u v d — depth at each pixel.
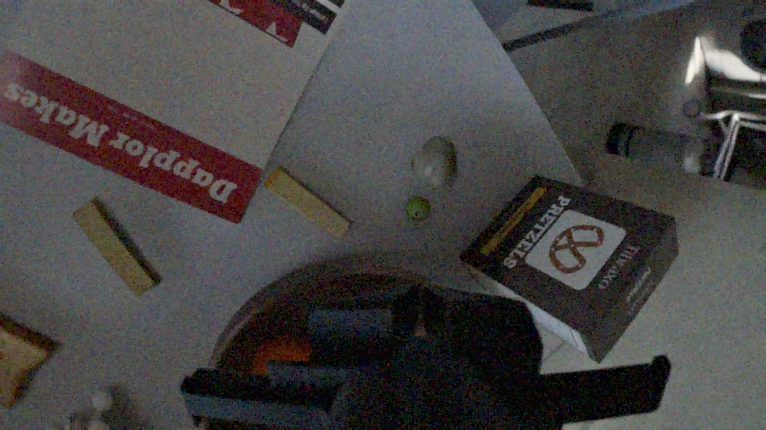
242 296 0.328
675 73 1.797
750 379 0.263
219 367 0.302
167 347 0.309
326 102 0.315
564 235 0.354
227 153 0.289
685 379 0.308
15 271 0.238
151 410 0.315
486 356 0.119
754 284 0.306
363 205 0.355
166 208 0.282
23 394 0.257
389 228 0.373
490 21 0.709
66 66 0.221
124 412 0.304
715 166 1.253
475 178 0.401
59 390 0.272
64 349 0.268
